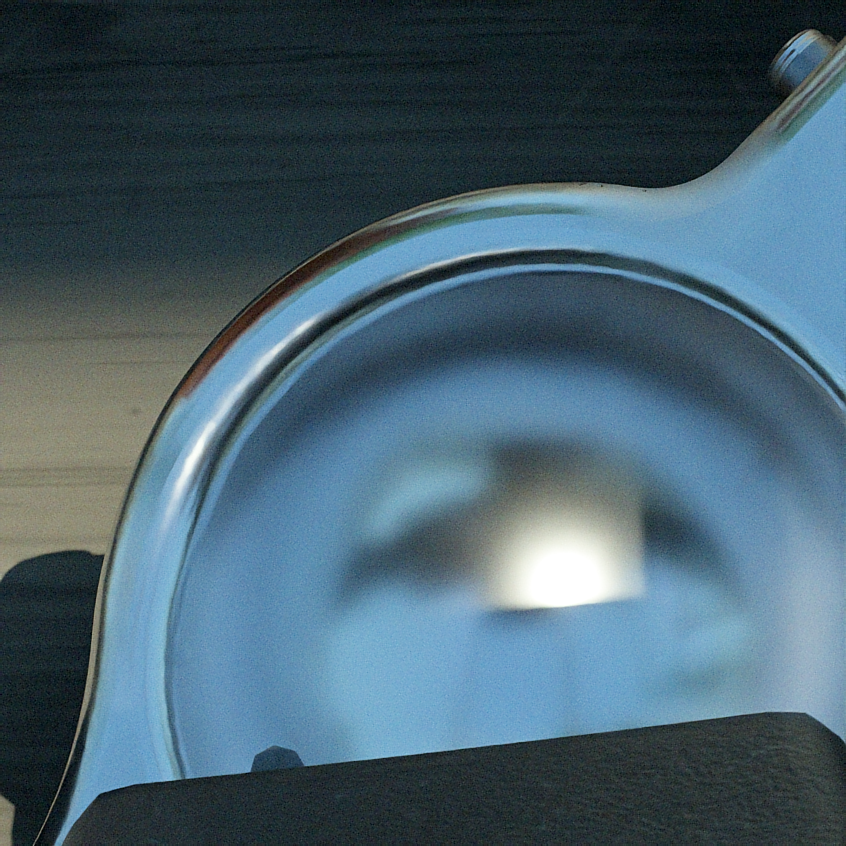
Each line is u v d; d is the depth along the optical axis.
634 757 0.087
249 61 0.232
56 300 0.226
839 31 0.228
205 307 0.224
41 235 0.228
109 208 0.228
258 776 0.089
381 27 0.232
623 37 0.230
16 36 0.236
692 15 0.230
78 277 0.226
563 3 0.231
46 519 0.218
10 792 0.210
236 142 0.230
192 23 0.235
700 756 0.086
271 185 0.228
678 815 0.082
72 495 0.219
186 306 0.224
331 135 0.229
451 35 0.231
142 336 0.224
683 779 0.085
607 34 0.230
